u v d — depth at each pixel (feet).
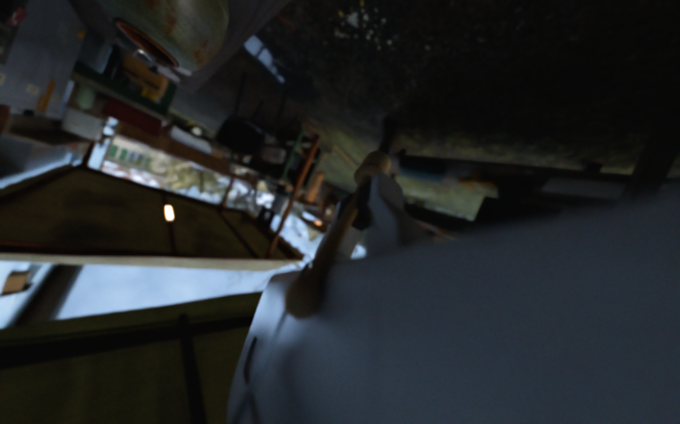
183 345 3.072
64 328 2.499
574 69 2.179
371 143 6.470
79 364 2.318
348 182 16.012
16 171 5.269
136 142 21.177
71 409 1.954
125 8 0.540
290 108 6.467
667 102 2.117
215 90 7.840
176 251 5.724
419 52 2.740
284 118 7.638
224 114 11.150
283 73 4.655
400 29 2.546
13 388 1.900
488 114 3.287
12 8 0.767
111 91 3.588
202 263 5.645
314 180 16.201
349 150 8.016
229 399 0.278
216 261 5.963
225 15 0.723
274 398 0.179
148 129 4.266
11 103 1.142
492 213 4.226
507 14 1.969
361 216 0.298
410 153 5.972
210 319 3.965
